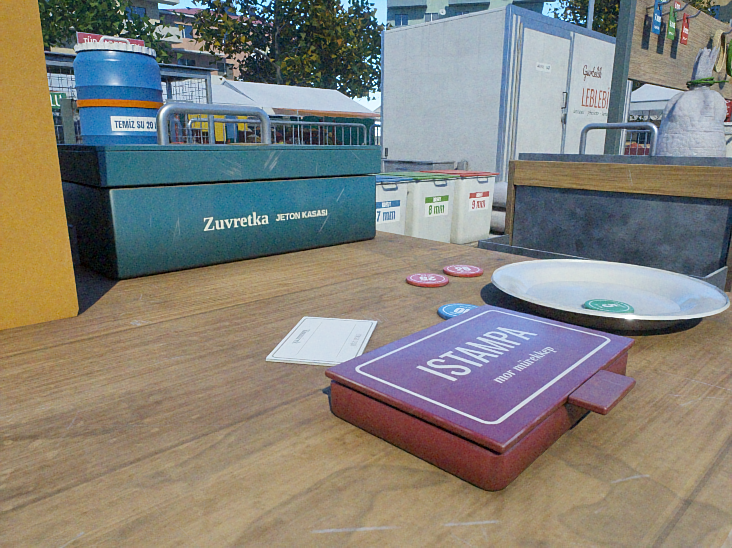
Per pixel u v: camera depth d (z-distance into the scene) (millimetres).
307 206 455
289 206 442
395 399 161
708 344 253
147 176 358
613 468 156
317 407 191
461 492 145
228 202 403
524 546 126
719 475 153
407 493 144
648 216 741
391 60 5323
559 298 309
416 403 158
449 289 345
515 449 144
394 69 5314
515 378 175
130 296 325
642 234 751
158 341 253
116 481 149
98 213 354
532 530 131
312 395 200
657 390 205
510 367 184
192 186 382
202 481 149
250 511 137
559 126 5124
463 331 219
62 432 173
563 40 4892
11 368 222
